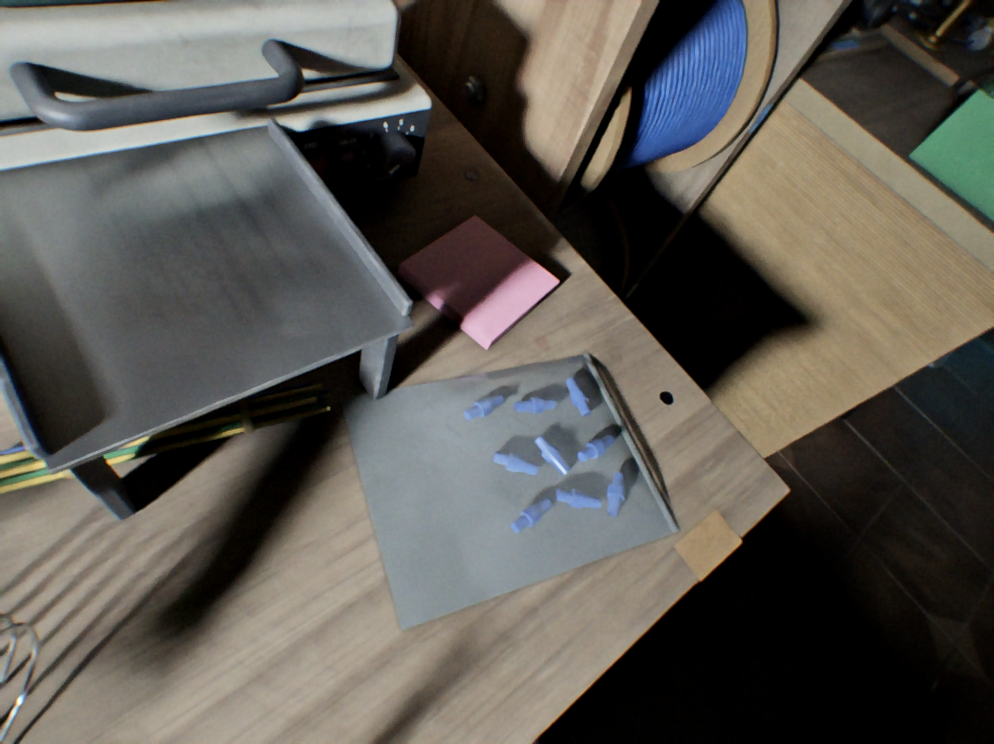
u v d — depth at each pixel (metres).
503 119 0.524
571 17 0.422
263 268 0.237
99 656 0.211
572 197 0.564
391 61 0.313
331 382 0.297
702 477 0.329
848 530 1.353
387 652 0.237
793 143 0.726
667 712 1.020
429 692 0.234
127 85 0.242
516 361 0.337
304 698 0.221
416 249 0.364
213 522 0.246
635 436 0.331
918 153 0.638
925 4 0.954
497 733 0.232
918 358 0.712
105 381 0.194
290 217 0.256
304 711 0.219
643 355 0.368
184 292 0.221
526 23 0.457
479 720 0.233
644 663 1.055
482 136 0.557
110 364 0.198
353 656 0.233
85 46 0.222
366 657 0.234
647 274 1.001
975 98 0.582
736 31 0.578
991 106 0.576
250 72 0.270
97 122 0.214
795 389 0.865
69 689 0.204
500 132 0.534
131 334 0.206
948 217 0.626
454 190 0.404
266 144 0.277
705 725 1.027
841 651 1.176
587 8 0.408
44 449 0.173
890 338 0.729
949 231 0.630
